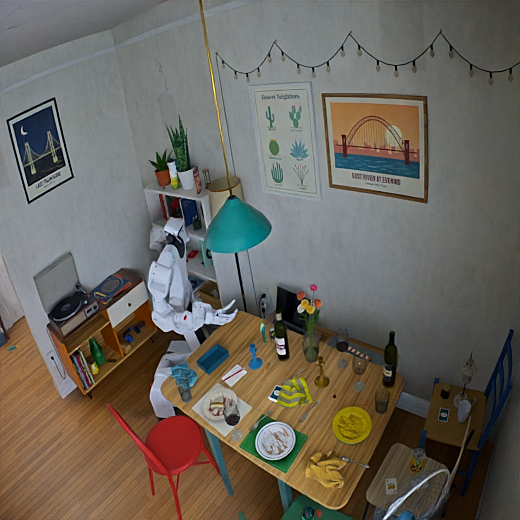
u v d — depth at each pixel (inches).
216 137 111.74
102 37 122.58
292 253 109.86
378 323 98.44
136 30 116.17
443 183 72.37
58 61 111.18
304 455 66.31
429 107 68.20
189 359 93.71
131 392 130.13
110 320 127.25
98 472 102.89
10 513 90.08
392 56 69.04
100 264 139.05
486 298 74.11
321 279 106.26
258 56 90.52
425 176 73.87
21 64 100.64
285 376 83.49
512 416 62.64
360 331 103.84
